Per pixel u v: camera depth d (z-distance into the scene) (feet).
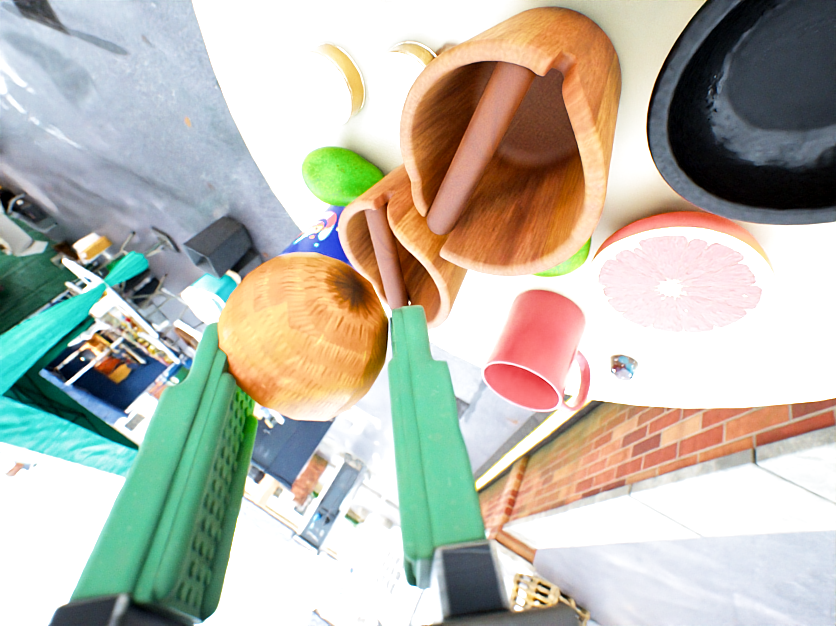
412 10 0.870
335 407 0.379
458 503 0.254
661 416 5.105
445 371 0.335
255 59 1.206
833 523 3.234
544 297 1.274
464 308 1.616
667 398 1.384
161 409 0.308
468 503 0.254
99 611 0.212
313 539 26.916
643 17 0.687
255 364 0.336
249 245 10.214
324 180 1.177
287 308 0.337
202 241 9.289
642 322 1.005
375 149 1.227
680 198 0.873
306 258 0.386
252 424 0.382
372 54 0.996
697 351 1.164
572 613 0.189
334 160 1.172
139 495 0.259
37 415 12.211
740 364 1.120
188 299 9.857
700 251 0.795
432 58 0.902
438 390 0.320
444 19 0.850
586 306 1.259
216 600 0.281
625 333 1.258
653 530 5.173
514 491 10.644
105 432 19.049
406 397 0.318
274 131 1.408
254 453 19.149
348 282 0.379
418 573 0.258
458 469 0.271
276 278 0.357
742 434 3.588
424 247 0.867
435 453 0.279
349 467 29.774
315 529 27.267
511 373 1.373
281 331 0.332
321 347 0.340
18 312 21.537
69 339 21.896
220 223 9.713
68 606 0.214
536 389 1.324
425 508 0.254
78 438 13.879
